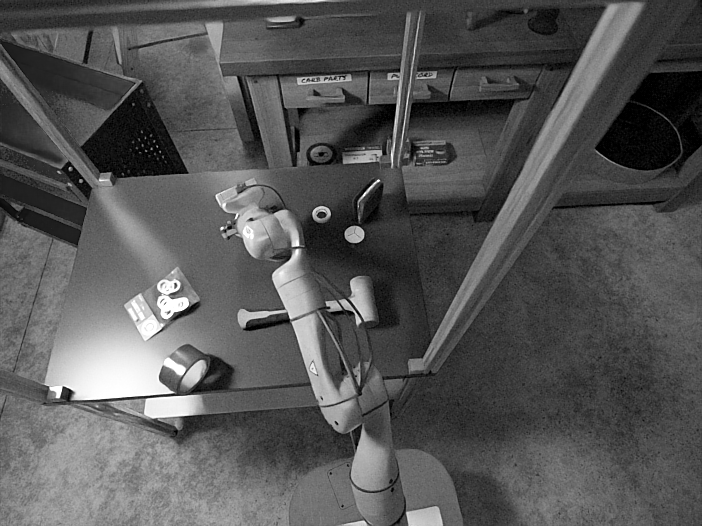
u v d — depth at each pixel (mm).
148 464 1511
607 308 1786
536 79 1299
